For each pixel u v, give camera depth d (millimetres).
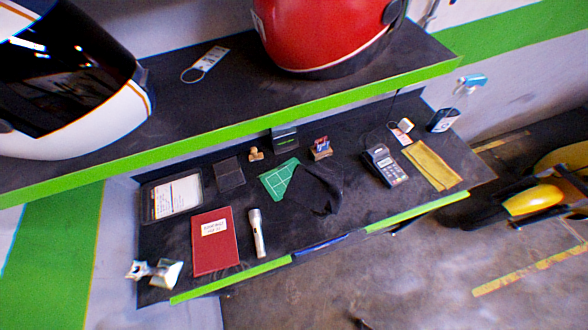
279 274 1517
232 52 498
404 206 767
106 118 340
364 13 311
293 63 381
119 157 368
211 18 499
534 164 1429
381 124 959
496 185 1713
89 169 354
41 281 503
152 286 702
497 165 1797
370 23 326
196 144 385
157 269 660
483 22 774
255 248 735
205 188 868
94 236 679
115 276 708
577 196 1168
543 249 1464
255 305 1435
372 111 1001
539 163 1371
